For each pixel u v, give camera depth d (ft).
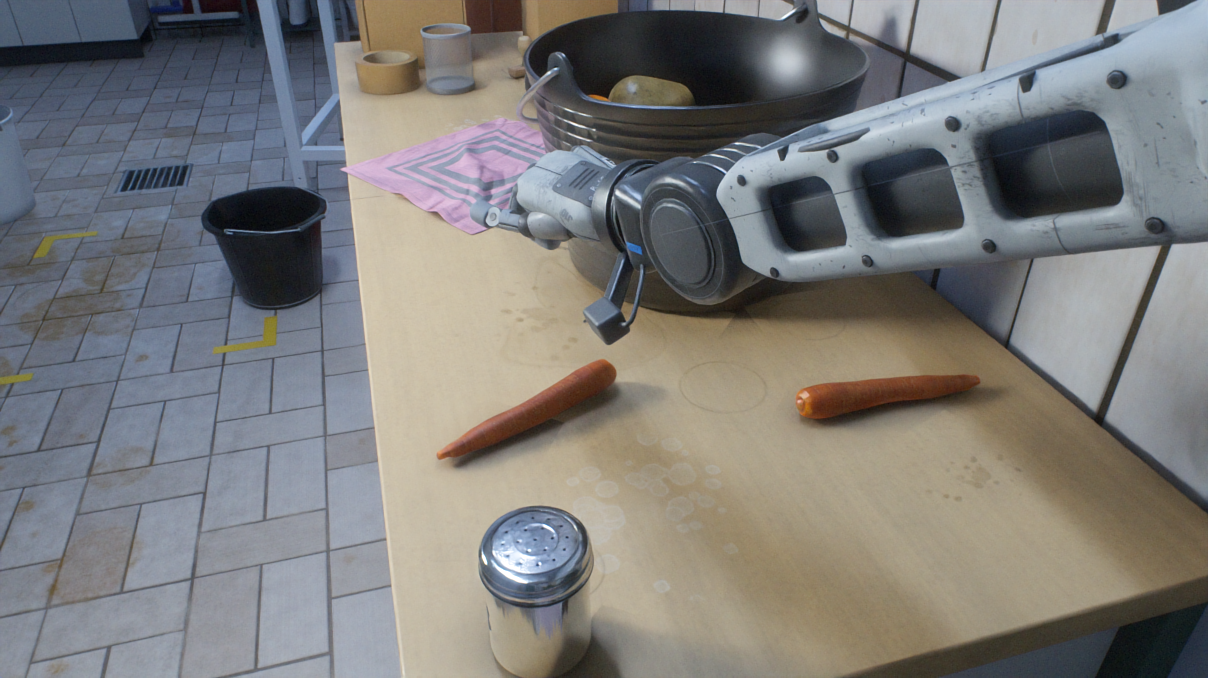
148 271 8.870
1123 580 1.923
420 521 2.056
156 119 12.765
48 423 6.797
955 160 1.074
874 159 1.171
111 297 8.425
